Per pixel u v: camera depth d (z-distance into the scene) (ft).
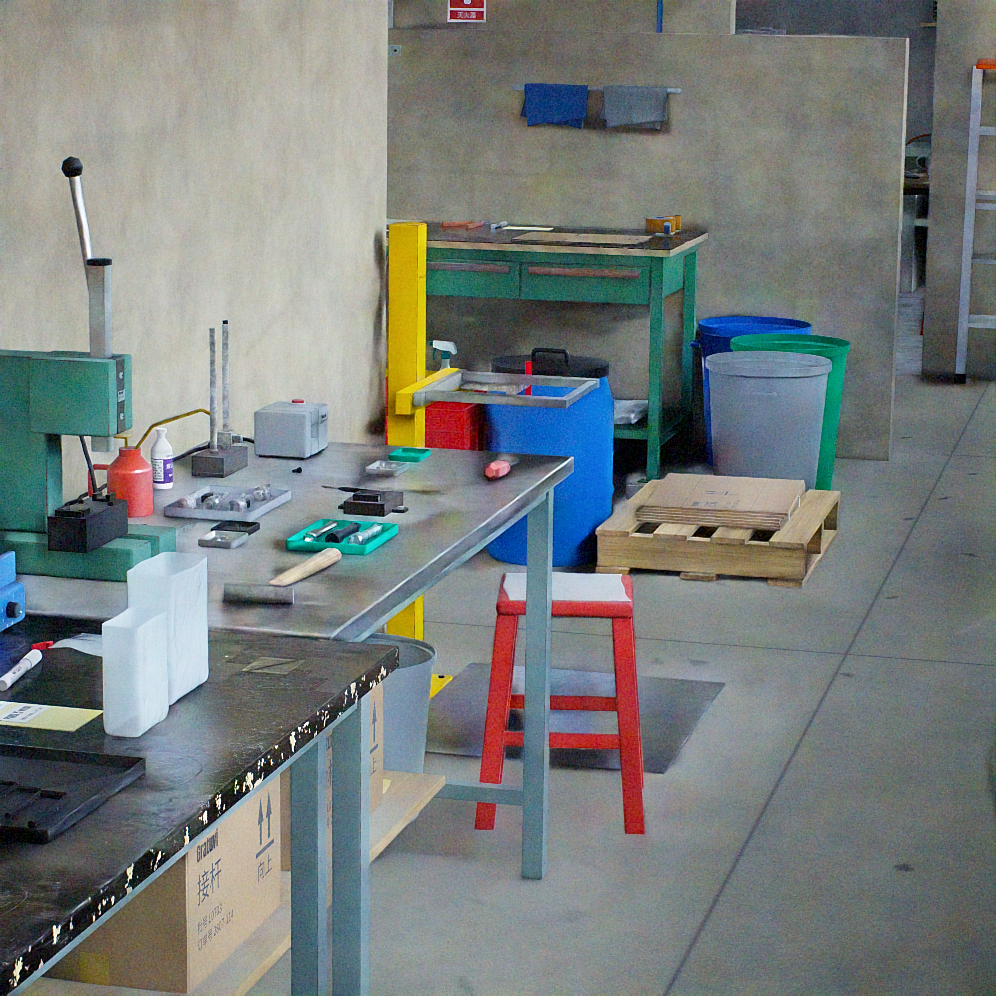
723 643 21.586
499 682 16.593
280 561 12.514
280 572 12.279
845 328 29.968
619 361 30.747
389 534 13.025
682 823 16.890
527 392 20.093
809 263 29.935
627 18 37.128
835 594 23.403
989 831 16.798
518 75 30.415
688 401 30.350
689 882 15.768
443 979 14.165
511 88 30.232
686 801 17.352
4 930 7.575
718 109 29.874
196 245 15.480
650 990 14.046
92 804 8.671
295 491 14.256
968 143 36.202
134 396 14.699
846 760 18.327
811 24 48.475
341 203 18.114
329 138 17.766
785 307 30.105
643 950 14.635
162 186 14.900
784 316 30.128
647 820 16.943
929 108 48.198
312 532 12.795
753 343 28.587
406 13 37.965
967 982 14.208
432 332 31.288
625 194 30.349
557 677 20.385
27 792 8.834
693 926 15.023
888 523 26.584
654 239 29.080
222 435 14.845
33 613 11.451
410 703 16.503
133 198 14.497
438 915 15.148
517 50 30.361
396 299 18.983
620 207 30.394
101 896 7.954
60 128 13.488
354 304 18.551
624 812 16.651
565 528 24.244
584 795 17.453
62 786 8.919
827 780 17.854
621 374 30.771
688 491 25.047
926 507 27.444
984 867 16.099
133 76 14.381
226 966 12.659
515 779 17.787
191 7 15.150
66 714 9.823
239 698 10.095
